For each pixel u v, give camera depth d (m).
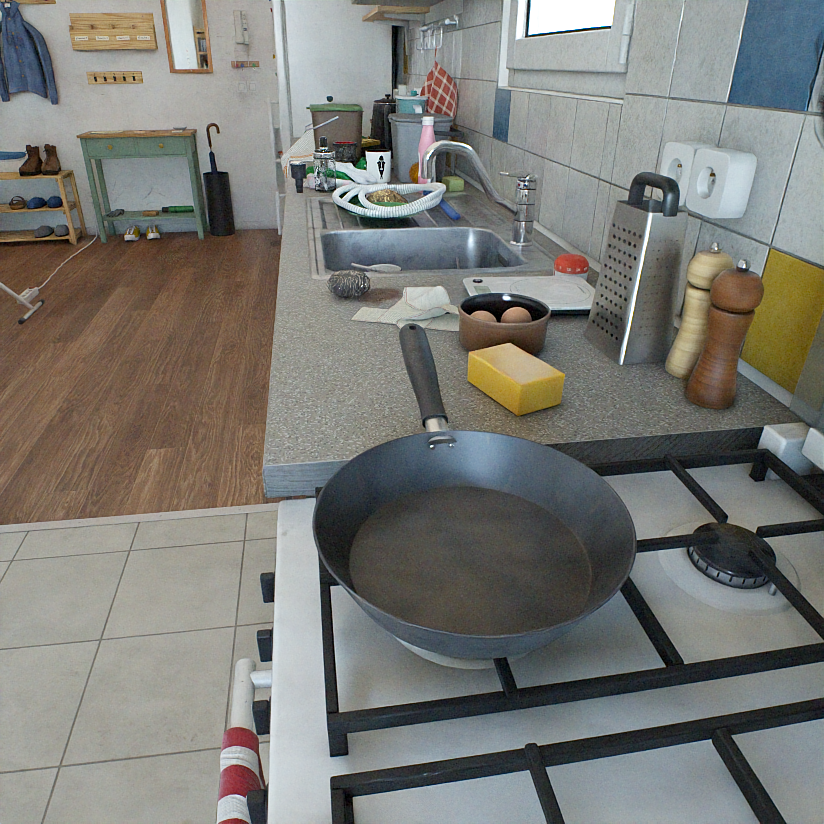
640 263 0.773
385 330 0.928
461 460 0.577
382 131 2.570
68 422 2.455
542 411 0.717
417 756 0.396
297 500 0.629
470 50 1.987
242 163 5.060
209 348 3.101
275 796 0.373
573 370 0.813
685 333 0.778
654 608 0.507
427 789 0.377
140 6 4.436
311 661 0.459
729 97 0.800
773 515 0.613
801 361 0.714
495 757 0.359
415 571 0.480
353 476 0.530
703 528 0.562
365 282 1.055
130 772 1.239
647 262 0.773
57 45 4.466
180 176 5.033
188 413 2.527
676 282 0.796
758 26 0.736
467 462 0.577
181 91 4.742
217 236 5.095
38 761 1.253
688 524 0.594
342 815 0.330
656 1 0.943
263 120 4.932
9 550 1.804
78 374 2.833
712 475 0.674
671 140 0.937
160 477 2.137
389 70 3.304
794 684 0.443
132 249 4.734
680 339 0.786
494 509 0.548
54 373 2.840
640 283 0.784
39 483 2.096
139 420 2.474
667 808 0.367
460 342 0.876
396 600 0.454
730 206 0.782
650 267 0.778
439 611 0.445
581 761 0.370
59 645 1.511
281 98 3.289
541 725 0.416
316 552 0.563
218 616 1.603
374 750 0.399
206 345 3.133
